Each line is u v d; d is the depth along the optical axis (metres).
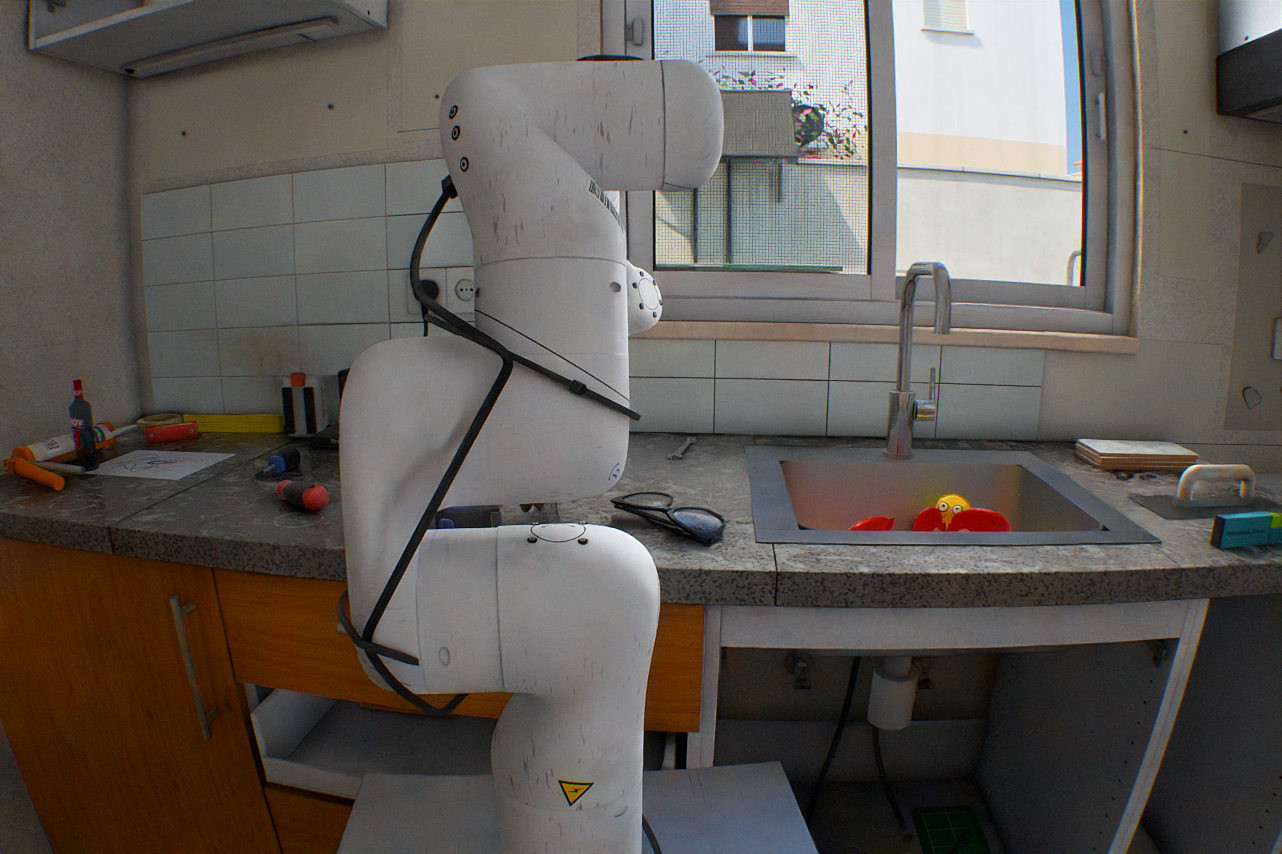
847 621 0.792
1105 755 0.888
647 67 0.431
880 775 1.361
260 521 0.888
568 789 0.406
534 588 0.387
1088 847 0.880
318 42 1.292
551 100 0.423
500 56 1.262
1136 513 0.870
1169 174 1.145
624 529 0.873
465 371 0.379
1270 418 1.208
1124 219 1.206
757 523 0.881
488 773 0.941
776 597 0.752
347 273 1.376
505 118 0.383
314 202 1.353
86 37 1.025
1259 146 1.100
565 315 0.381
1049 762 1.068
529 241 0.377
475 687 0.397
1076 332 1.266
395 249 1.354
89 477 1.069
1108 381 1.247
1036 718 1.148
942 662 1.408
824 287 1.317
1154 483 0.998
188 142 1.367
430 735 1.022
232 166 1.367
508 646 0.382
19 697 0.989
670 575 0.761
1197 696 1.050
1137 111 1.141
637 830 0.449
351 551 0.376
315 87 1.312
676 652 0.803
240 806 0.952
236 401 1.465
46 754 1.010
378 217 1.345
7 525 0.881
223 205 1.377
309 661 0.871
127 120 1.373
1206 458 1.247
